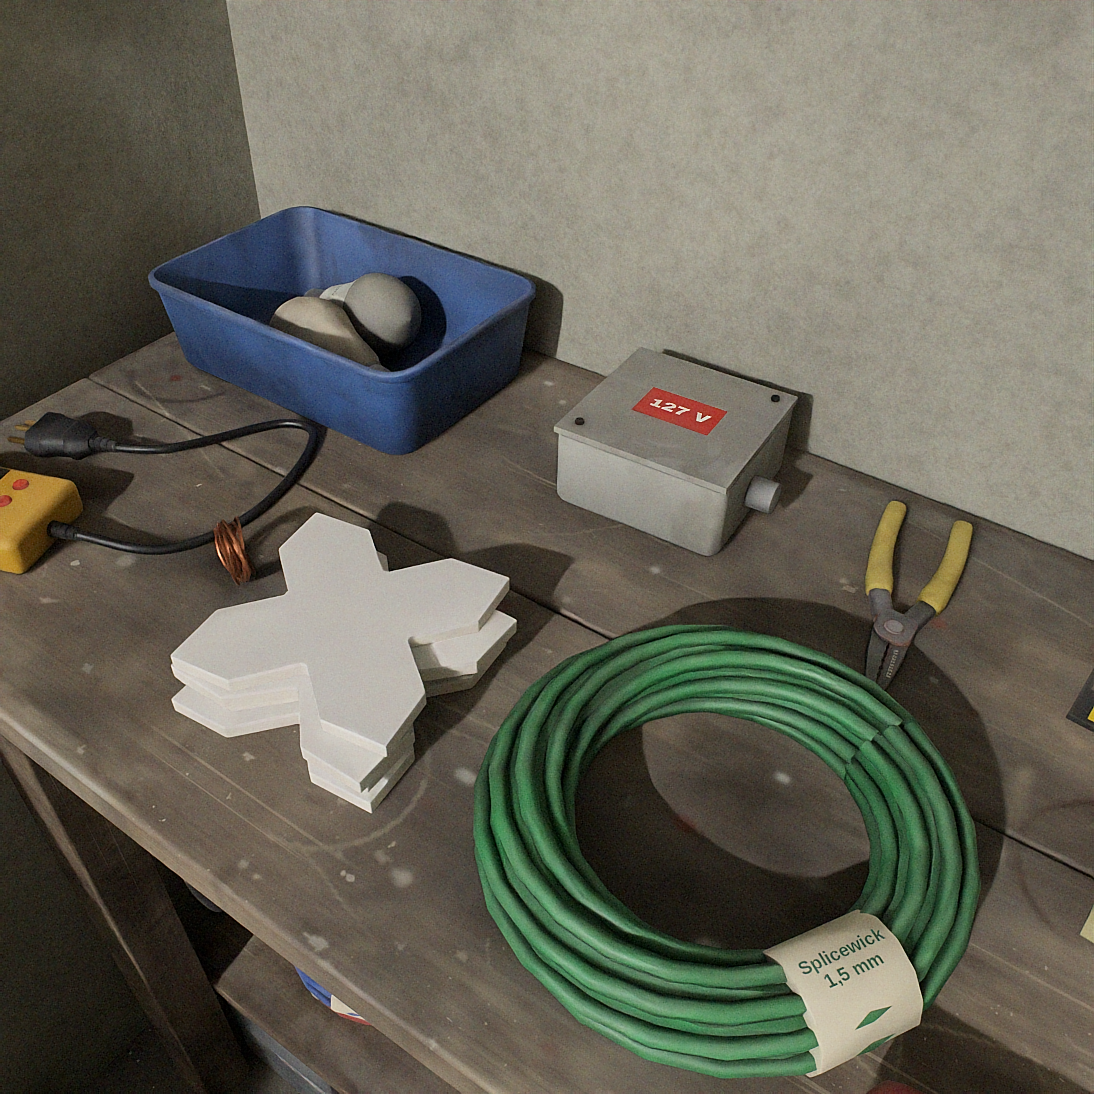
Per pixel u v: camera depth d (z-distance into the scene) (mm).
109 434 669
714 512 564
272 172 828
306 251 802
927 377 597
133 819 447
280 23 734
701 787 467
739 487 573
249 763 471
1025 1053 376
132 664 516
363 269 782
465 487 633
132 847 828
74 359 768
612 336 718
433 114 700
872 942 360
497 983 394
